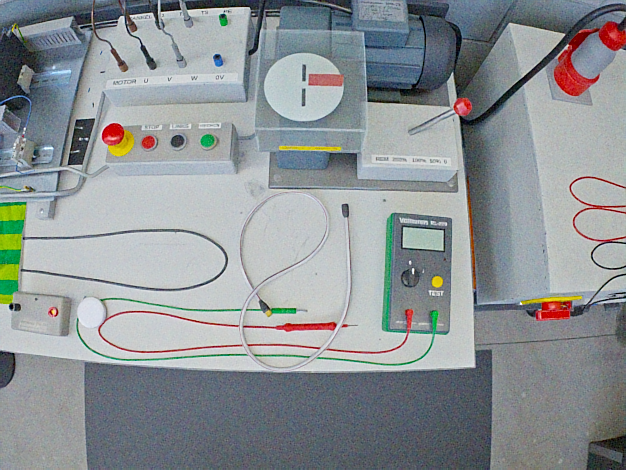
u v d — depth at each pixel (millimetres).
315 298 685
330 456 1463
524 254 687
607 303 831
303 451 1464
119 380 1484
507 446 1490
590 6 726
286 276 690
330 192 721
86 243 687
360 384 1520
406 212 719
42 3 717
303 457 1459
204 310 671
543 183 634
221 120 740
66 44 734
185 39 694
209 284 683
